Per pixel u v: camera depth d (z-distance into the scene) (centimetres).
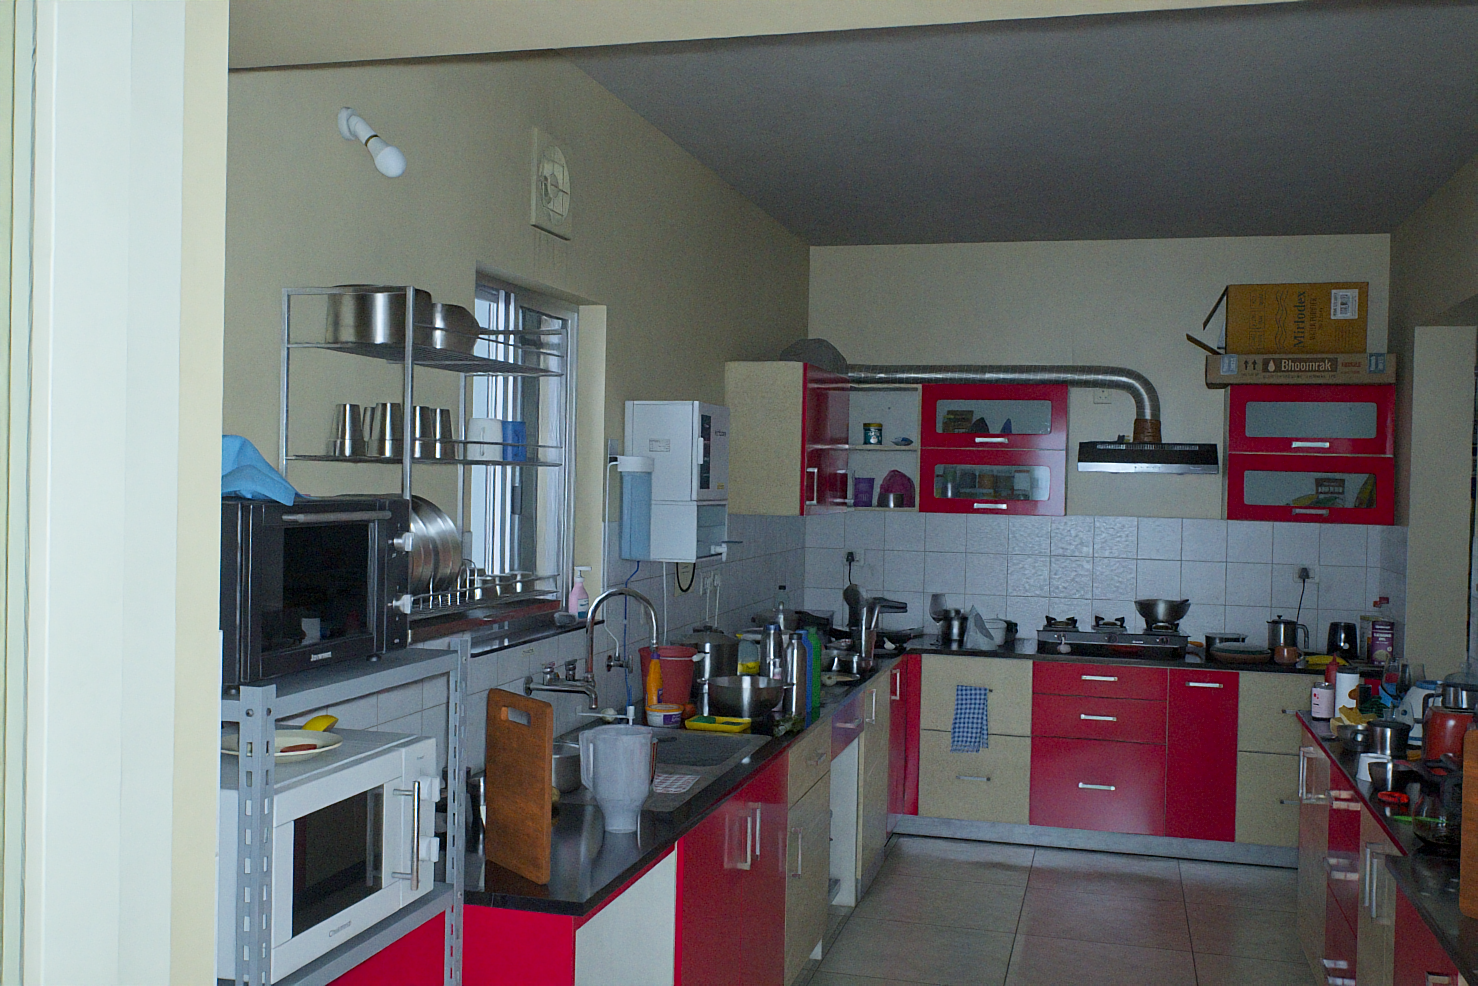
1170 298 658.1
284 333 262.0
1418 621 575.2
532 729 257.2
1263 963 475.6
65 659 94.5
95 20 95.7
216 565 124.0
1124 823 607.3
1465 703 386.5
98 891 98.1
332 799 201.2
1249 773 593.8
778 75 405.3
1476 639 461.7
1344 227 621.1
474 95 338.6
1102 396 665.7
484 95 343.8
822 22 167.7
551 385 414.0
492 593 300.6
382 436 260.8
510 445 298.9
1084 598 669.1
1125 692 606.7
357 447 269.3
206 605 122.7
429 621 294.9
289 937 191.5
